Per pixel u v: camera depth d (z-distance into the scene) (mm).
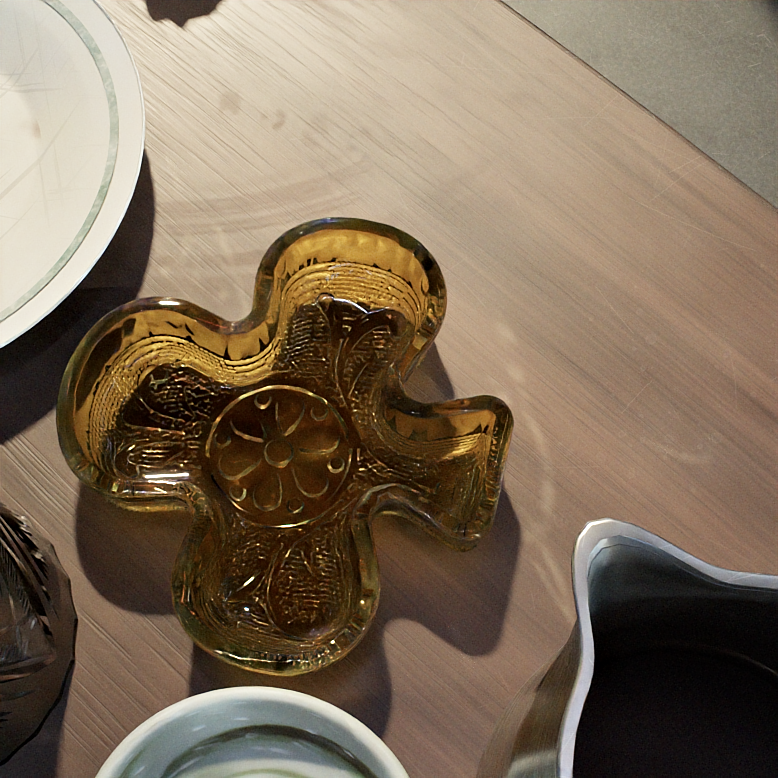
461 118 526
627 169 519
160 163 515
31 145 512
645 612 394
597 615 374
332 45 537
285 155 517
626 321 496
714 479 474
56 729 436
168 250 501
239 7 543
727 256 507
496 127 525
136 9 541
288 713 420
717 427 481
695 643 436
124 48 510
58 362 484
